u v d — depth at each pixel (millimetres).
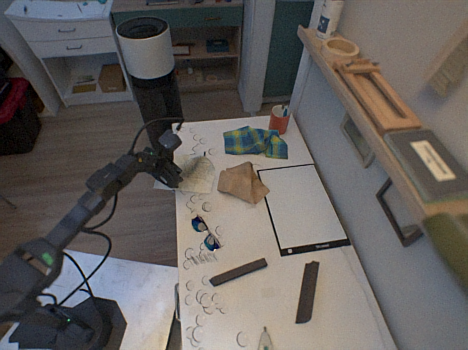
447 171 443
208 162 974
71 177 1828
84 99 2268
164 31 1178
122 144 2034
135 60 1193
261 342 643
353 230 849
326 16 705
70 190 1763
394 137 488
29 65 1888
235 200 908
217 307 704
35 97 2107
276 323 686
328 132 935
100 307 826
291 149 1068
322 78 935
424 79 468
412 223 584
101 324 734
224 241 817
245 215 874
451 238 361
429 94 511
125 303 847
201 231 833
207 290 729
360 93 567
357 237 831
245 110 2334
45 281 470
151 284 887
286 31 1889
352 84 588
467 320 496
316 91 990
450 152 481
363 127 543
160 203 1733
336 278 763
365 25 672
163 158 705
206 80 2438
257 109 2329
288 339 664
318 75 961
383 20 606
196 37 2344
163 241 1577
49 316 561
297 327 682
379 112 531
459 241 356
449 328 531
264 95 2296
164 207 1716
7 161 1886
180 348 1137
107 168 614
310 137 1084
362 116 542
